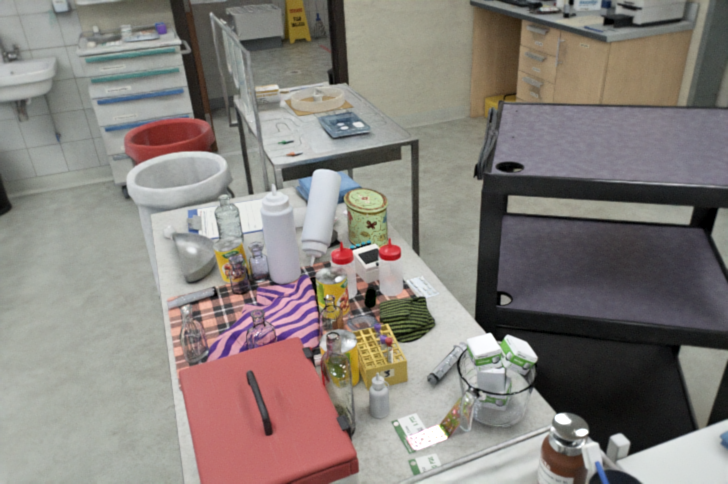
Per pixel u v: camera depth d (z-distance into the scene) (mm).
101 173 4197
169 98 3674
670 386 1987
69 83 3872
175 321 1496
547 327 1582
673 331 1496
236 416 951
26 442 2180
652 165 1421
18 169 4002
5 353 2624
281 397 981
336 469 875
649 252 1810
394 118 4770
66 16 3700
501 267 1779
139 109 3645
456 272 2988
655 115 1714
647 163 1432
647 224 1950
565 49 3648
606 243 1866
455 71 4768
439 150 4380
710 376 2288
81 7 3710
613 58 3363
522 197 3660
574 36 3548
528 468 839
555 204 3558
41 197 4023
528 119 1740
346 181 2078
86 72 3456
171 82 3636
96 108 3561
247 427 930
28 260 3309
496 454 862
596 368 2076
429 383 1266
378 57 4500
